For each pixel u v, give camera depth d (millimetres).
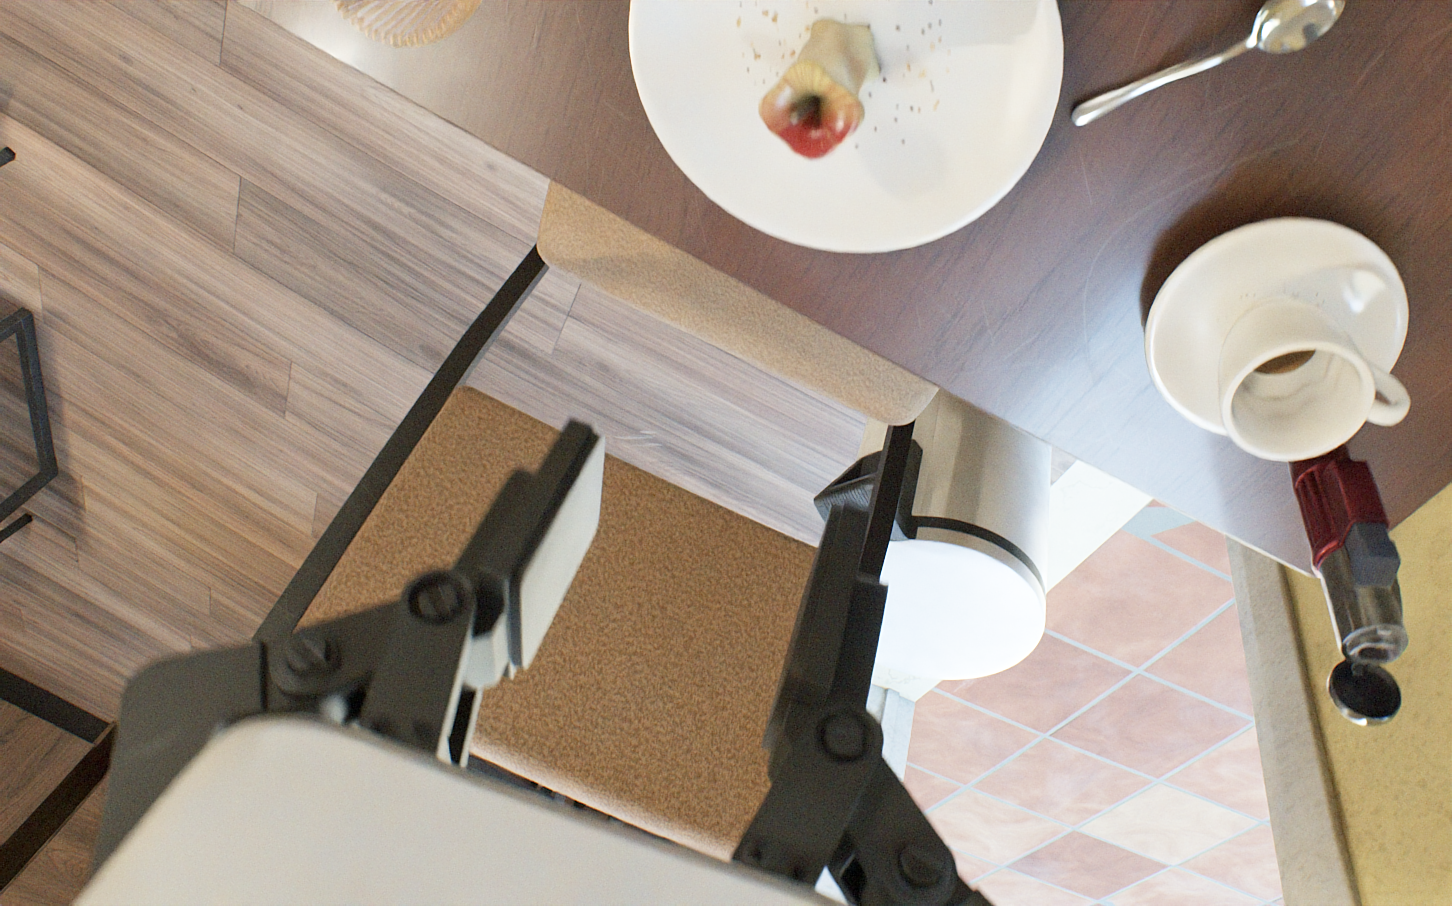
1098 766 1845
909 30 352
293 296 1610
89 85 1470
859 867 130
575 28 390
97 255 1696
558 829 105
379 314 1580
